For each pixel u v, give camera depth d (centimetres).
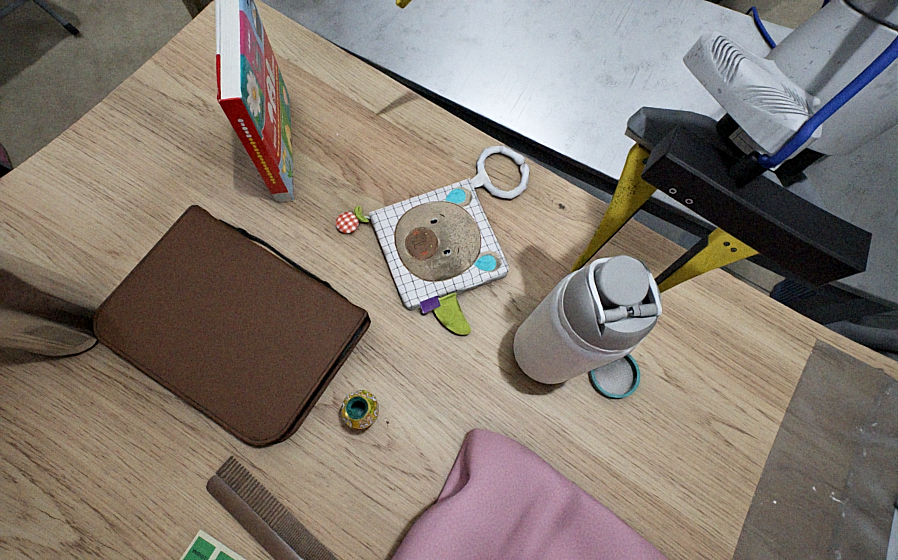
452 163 70.2
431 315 63.1
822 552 56.7
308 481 56.5
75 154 68.4
